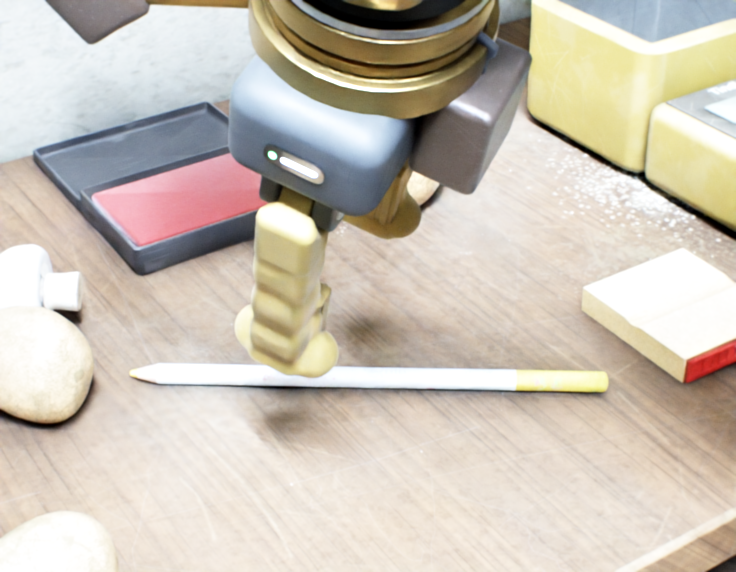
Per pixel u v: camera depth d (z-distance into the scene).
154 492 0.496
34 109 0.730
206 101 0.766
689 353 0.539
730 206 0.625
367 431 0.522
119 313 0.598
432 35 0.332
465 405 0.535
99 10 0.370
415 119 0.361
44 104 0.732
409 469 0.503
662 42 0.655
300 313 0.416
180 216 0.643
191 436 0.523
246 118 0.354
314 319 0.437
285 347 0.434
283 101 0.349
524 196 0.678
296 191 0.371
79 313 0.599
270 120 0.351
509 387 0.537
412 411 0.532
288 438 0.520
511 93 0.361
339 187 0.358
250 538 0.473
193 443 0.519
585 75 0.688
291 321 0.418
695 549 0.472
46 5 0.705
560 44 0.698
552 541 0.468
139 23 0.740
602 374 0.535
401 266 0.625
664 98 0.661
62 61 0.726
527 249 0.635
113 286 0.617
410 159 0.382
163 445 0.519
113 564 0.421
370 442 0.517
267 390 0.547
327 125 0.347
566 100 0.709
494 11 0.360
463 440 0.516
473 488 0.492
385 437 0.519
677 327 0.554
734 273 0.612
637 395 0.537
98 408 0.540
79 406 0.525
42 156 0.724
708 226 0.648
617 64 0.663
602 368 0.553
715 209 0.635
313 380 0.542
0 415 0.538
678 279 0.585
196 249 0.633
